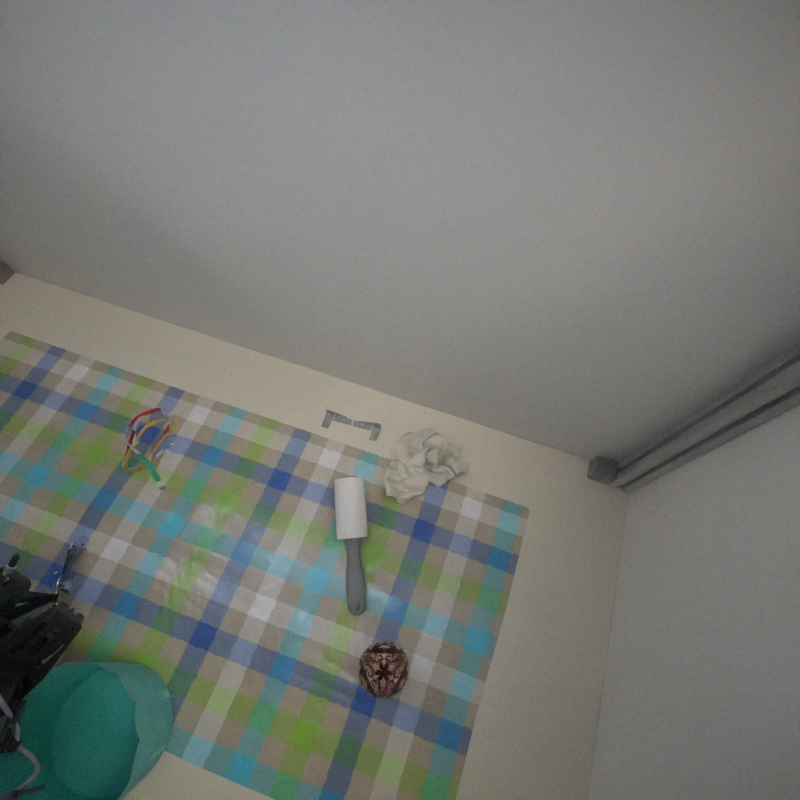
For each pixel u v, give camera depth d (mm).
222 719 675
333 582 764
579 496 849
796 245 394
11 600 580
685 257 439
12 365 913
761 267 422
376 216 523
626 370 613
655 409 668
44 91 526
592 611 763
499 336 640
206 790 639
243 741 665
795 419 504
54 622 518
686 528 637
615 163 385
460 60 356
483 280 555
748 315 473
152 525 791
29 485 811
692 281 460
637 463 765
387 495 793
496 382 748
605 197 413
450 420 905
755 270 427
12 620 675
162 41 425
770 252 407
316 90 416
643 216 417
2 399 880
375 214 521
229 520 801
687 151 359
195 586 752
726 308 474
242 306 808
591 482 862
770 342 494
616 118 355
